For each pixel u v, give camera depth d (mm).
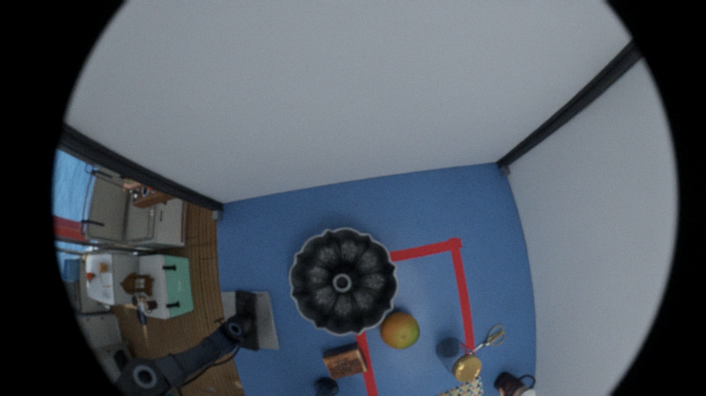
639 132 137
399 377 434
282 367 438
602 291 236
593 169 268
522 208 543
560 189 379
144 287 912
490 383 408
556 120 332
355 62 207
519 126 389
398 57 206
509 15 134
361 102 281
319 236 456
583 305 285
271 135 314
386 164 520
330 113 294
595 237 273
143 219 1005
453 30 166
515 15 132
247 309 465
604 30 94
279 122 288
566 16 106
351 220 562
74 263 744
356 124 334
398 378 433
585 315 271
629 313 148
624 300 170
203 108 208
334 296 497
